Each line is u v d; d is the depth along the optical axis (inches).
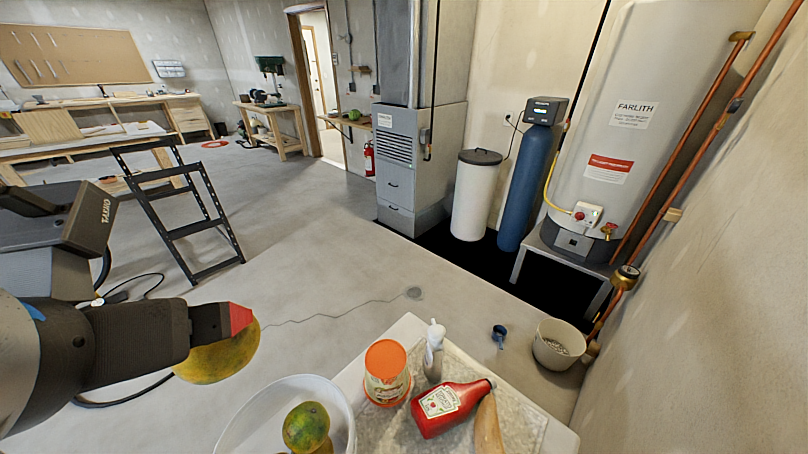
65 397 4.67
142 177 63.23
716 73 43.89
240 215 117.98
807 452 10.72
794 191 19.96
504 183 98.10
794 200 19.43
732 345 18.08
